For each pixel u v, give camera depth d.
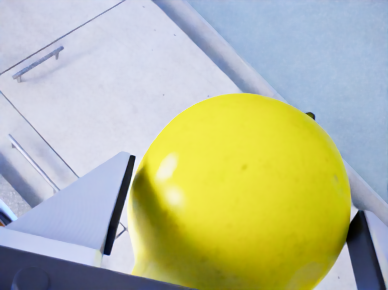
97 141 1.298
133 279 0.086
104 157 1.286
